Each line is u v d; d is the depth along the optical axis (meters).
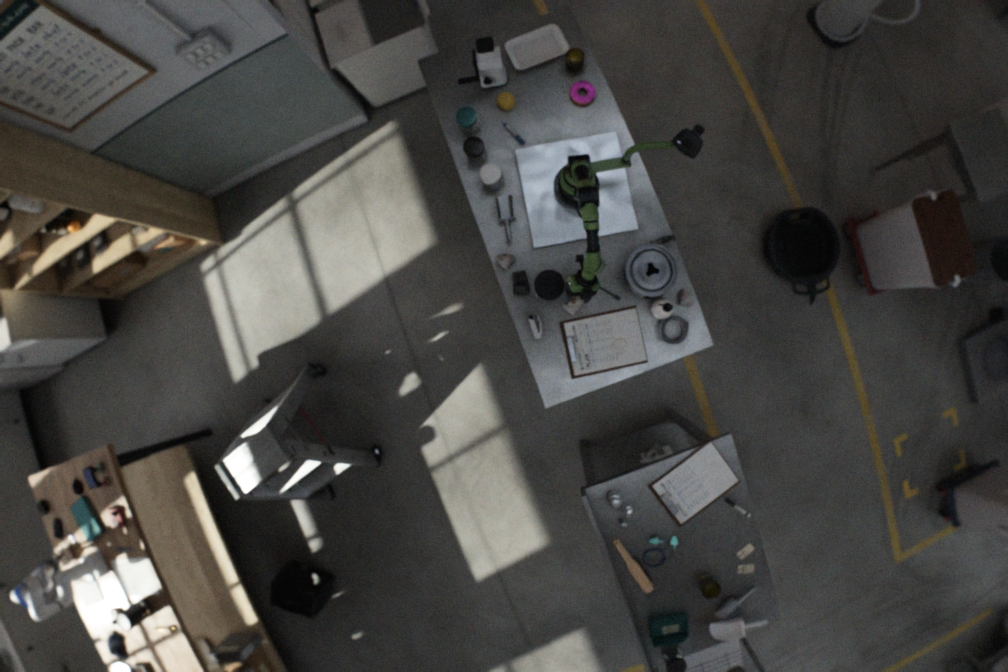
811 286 2.546
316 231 2.914
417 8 2.529
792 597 2.683
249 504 2.933
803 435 2.697
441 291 2.855
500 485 2.820
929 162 2.644
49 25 1.185
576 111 1.952
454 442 2.841
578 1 2.817
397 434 2.865
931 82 2.641
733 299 2.738
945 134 1.979
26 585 1.623
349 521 2.882
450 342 2.848
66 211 2.040
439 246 2.858
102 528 2.036
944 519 2.609
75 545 2.048
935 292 2.638
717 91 2.752
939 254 1.960
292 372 2.916
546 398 1.949
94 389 3.039
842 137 2.692
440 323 2.853
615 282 1.935
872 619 2.636
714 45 2.755
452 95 1.989
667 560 1.868
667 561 1.868
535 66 1.966
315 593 2.636
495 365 2.829
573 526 2.788
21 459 2.833
